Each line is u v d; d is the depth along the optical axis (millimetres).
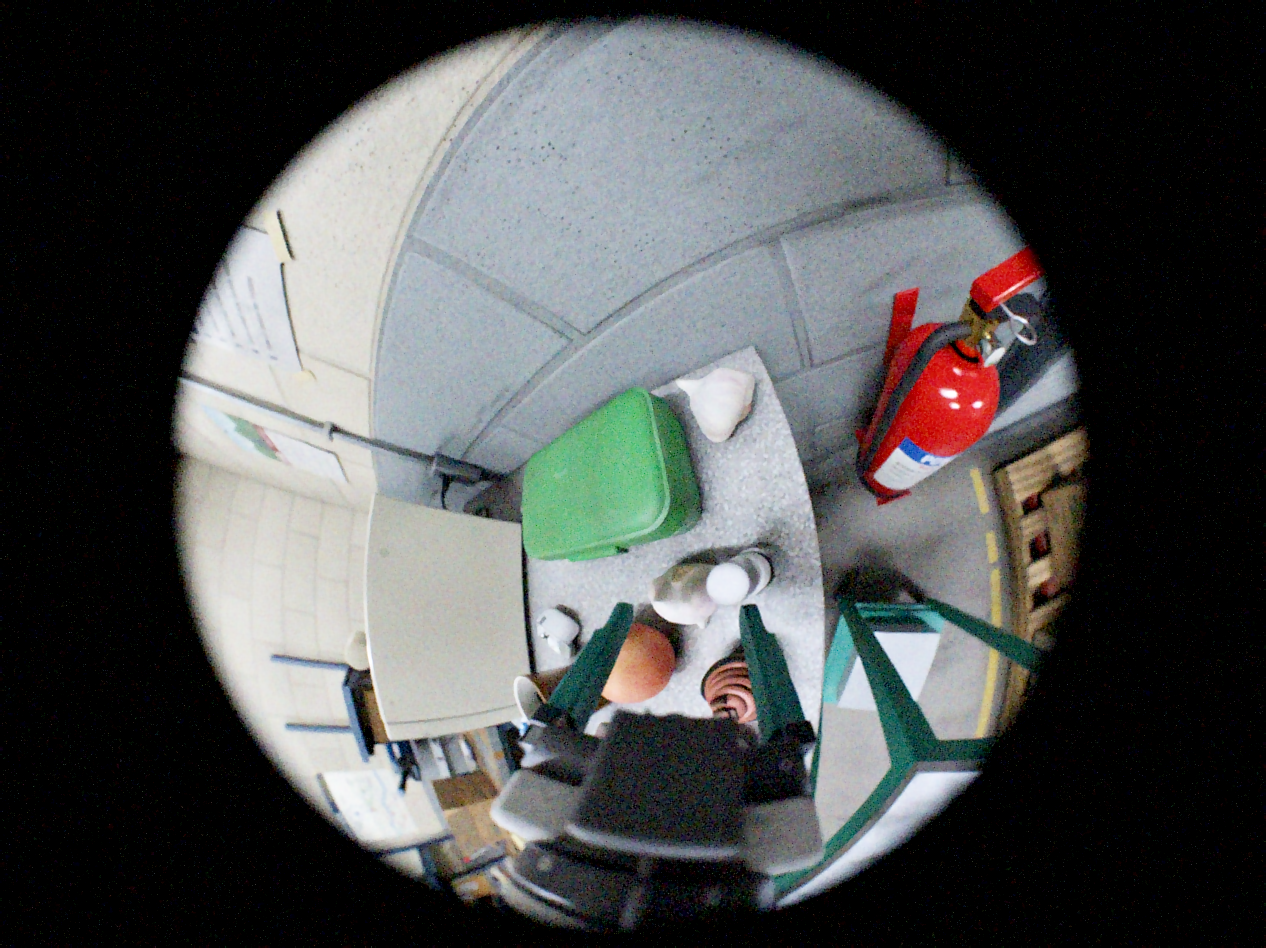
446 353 206
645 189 95
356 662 141
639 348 247
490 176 66
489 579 330
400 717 128
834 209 77
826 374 272
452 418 315
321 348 118
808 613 147
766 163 62
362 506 737
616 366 270
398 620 196
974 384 69
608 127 50
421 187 53
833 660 486
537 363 251
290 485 414
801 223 100
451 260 117
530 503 286
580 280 165
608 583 281
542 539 255
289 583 365
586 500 224
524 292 166
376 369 187
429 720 157
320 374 144
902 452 195
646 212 112
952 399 92
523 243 123
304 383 137
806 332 211
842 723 440
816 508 850
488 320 184
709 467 239
